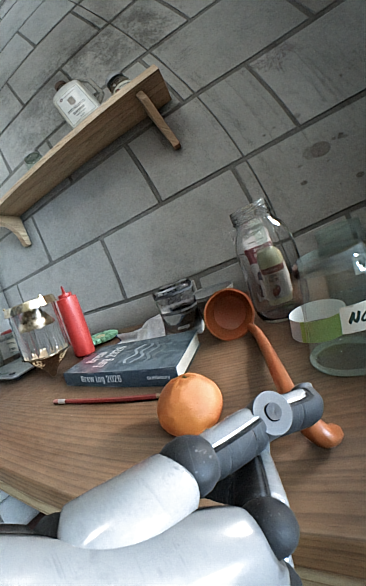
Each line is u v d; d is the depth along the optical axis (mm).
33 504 213
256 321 227
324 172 167
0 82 841
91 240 718
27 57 697
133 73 445
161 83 344
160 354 271
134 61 427
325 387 62
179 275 521
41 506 201
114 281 680
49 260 871
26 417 311
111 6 370
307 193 214
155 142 482
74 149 577
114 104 416
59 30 544
